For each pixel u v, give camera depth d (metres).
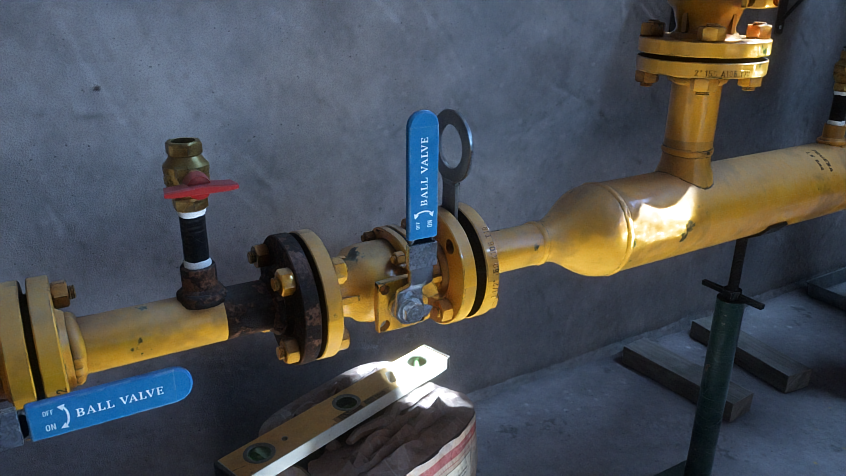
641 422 1.379
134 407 0.497
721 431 1.353
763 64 0.784
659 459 1.273
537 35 1.241
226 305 0.599
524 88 1.264
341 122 1.098
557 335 1.531
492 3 1.171
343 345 0.643
